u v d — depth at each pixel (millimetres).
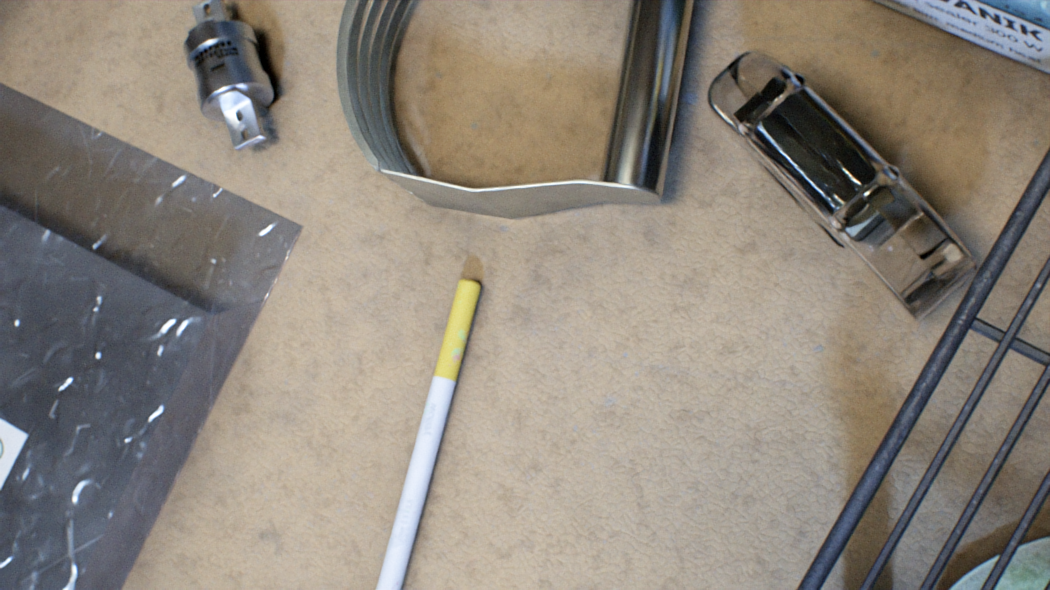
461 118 598
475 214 587
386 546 570
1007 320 510
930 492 507
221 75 606
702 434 538
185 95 646
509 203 556
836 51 551
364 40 591
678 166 562
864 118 542
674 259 555
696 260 552
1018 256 514
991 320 512
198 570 595
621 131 536
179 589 596
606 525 543
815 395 527
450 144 597
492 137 591
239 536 592
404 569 561
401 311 589
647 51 539
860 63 547
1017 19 477
